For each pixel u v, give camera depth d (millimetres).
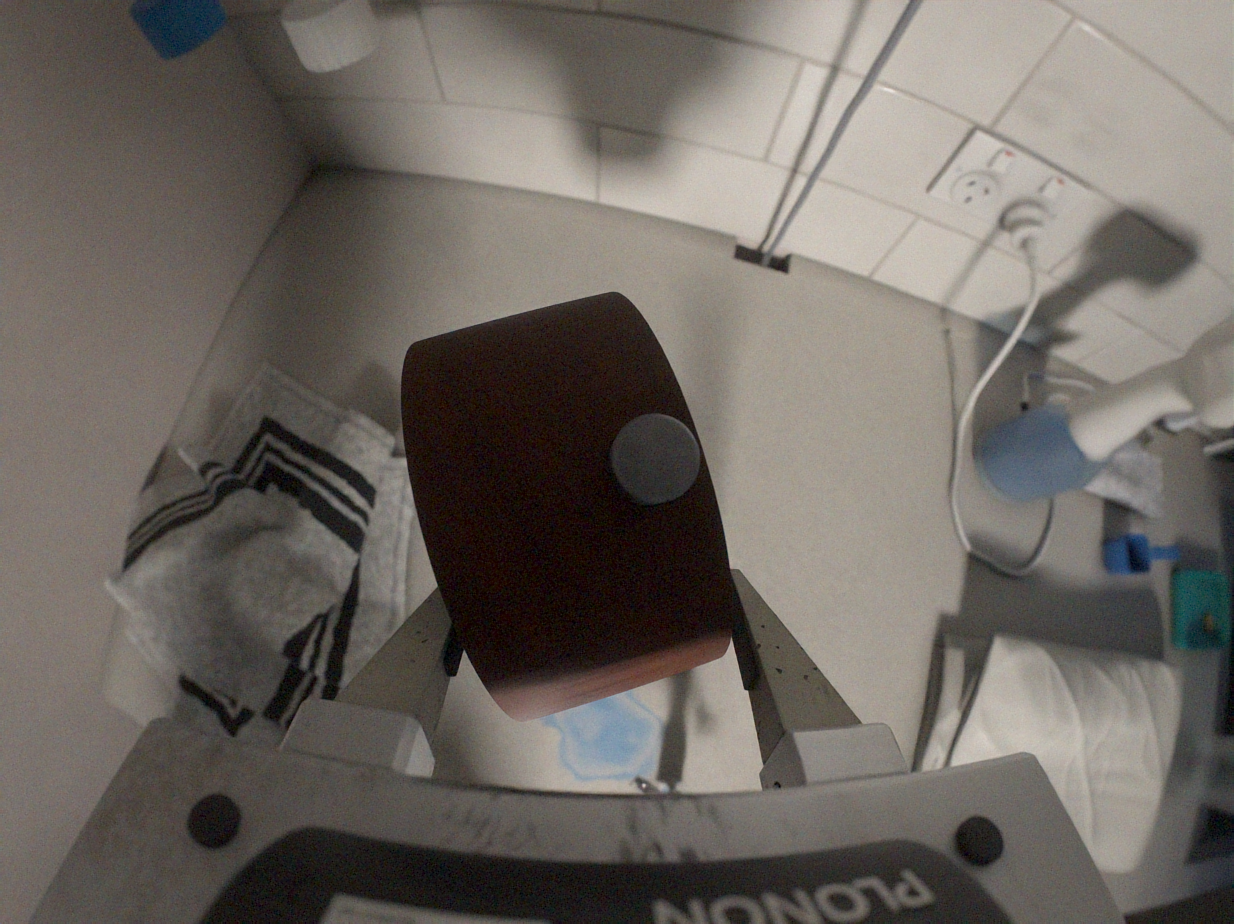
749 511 400
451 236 456
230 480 350
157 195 303
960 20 201
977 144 271
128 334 321
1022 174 275
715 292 450
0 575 230
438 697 82
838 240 427
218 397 406
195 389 408
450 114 387
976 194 309
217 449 390
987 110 249
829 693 81
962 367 444
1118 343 390
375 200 467
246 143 374
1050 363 454
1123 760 316
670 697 361
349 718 66
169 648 295
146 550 303
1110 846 300
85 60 188
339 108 390
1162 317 330
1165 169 213
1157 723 308
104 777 331
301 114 400
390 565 373
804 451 414
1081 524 408
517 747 347
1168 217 243
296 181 464
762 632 96
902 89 263
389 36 307
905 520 403
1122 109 197
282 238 453
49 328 244
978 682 330
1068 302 377
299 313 431
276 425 397
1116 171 238
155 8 166
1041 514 409
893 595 386
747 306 447
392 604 366
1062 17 168
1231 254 232
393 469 392
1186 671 369
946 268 408
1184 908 680
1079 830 314
